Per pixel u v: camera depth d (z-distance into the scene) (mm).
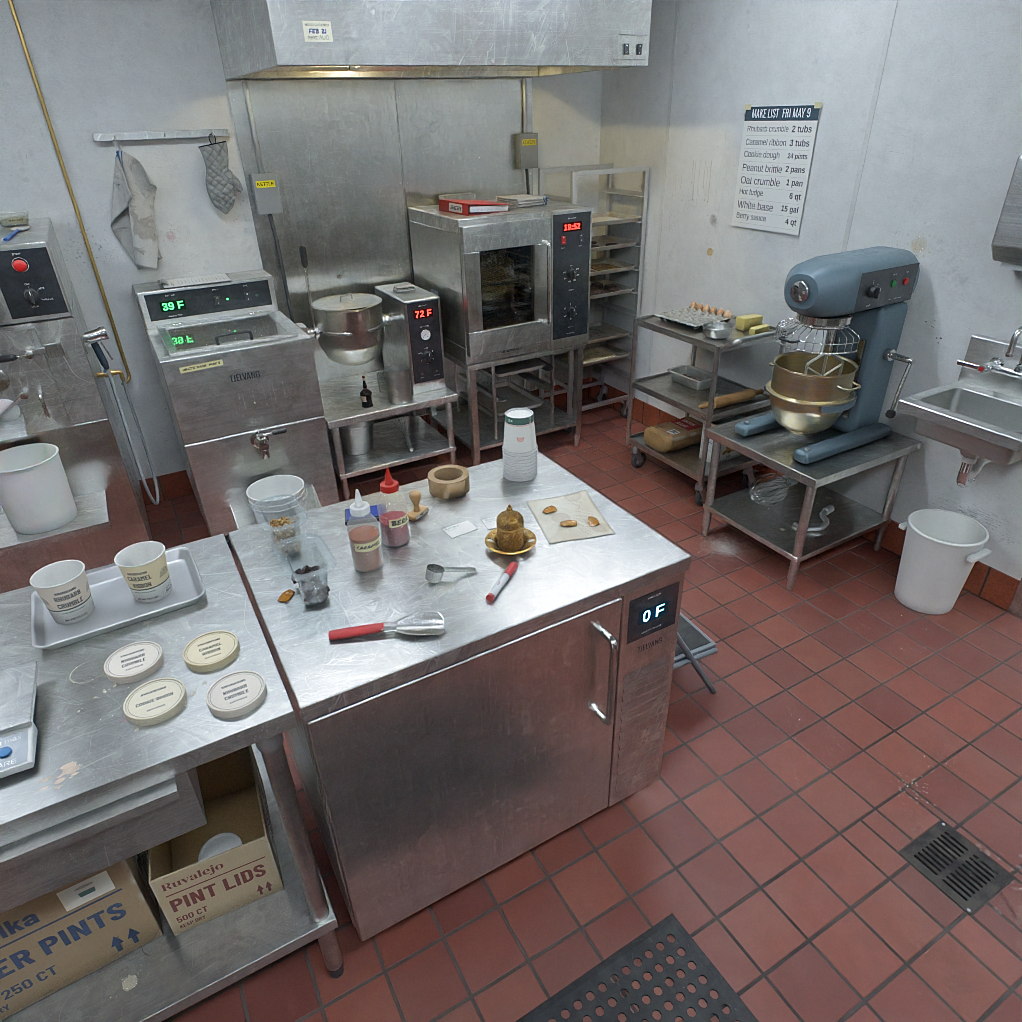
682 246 3857
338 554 1655
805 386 2740
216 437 3035
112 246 3222
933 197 2650
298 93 3319
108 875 1395
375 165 3629
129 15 2907
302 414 3184
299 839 1411
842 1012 1598
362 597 1505
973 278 2604
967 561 2662
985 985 1639
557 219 3519
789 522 3134
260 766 1939
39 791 1089
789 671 2560
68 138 2979
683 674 2561
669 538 3370
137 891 1452
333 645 1371
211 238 3408
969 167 2516
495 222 3393
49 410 2621
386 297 3704
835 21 2792
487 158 3908
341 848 1449
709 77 3395
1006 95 2359
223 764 1807
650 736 1883
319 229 3627
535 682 1532
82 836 1091
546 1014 1606
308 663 1328
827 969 1678
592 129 4160
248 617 1455
